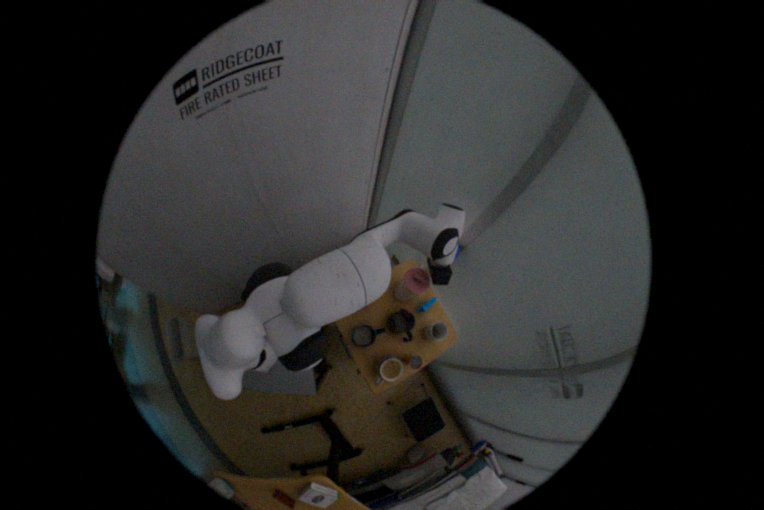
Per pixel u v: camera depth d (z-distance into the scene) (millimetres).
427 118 414
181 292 632
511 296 401
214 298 935
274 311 237
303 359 227
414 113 444
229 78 139
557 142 135
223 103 199
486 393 588
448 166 450
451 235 369
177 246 434
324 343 260
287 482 177
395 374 528
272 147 445
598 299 125
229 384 242
